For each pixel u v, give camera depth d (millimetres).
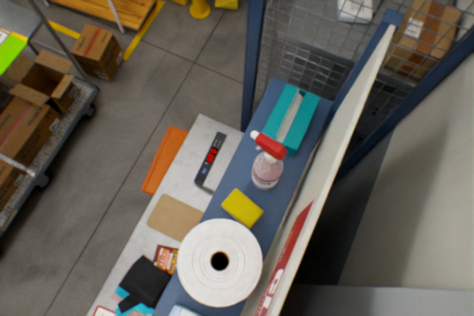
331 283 1374
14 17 1921
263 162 943
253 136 860
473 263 594
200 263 836
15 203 2359
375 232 1141
